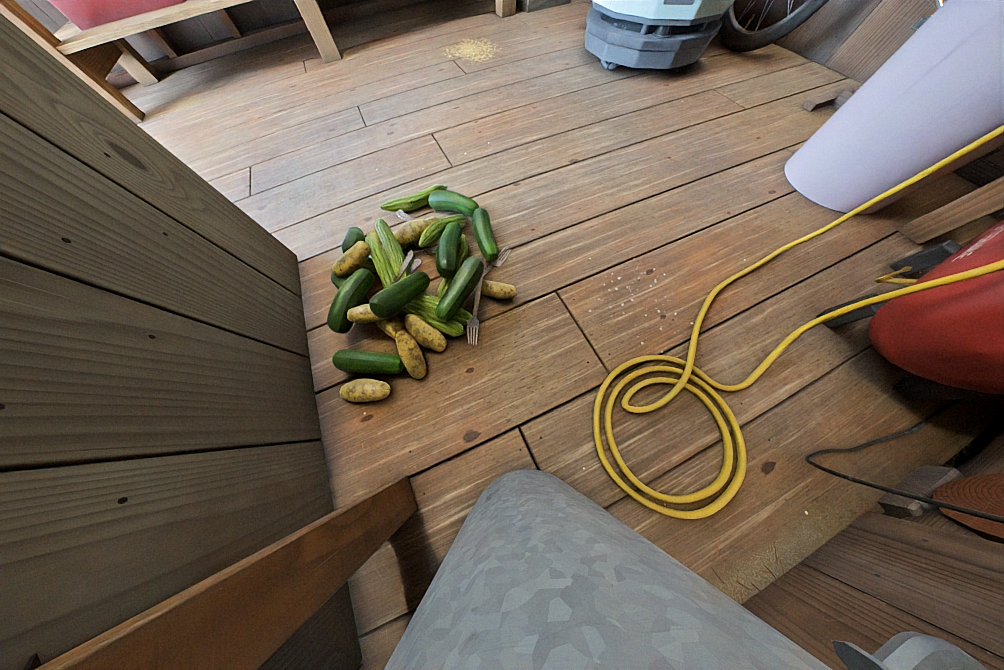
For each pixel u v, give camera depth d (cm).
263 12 110.4
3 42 18.8
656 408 37.0
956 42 32.4
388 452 38.1
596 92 76.9
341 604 28.7
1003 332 24.1
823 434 35.6
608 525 14.5
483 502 25.2
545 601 7.4
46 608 11.9
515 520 15.6
